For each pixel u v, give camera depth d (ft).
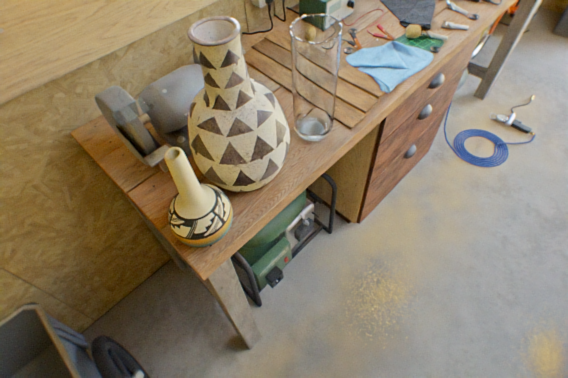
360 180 4.844
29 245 3.699
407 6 4.385
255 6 4.128
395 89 3.493
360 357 4.736
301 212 5.092
